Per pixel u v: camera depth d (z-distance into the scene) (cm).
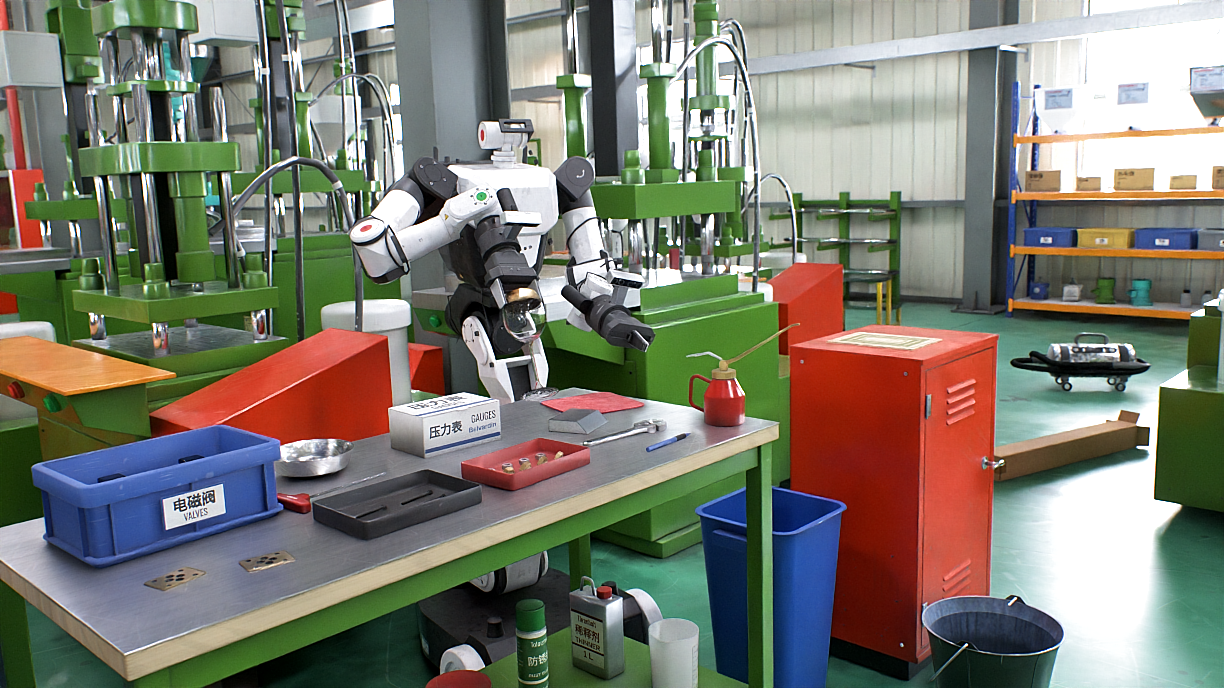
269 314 342.3
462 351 478.0
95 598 127.0
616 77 372.8
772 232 1102.9
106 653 115.9
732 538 237.4
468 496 157.0
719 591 247.6
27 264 598.8
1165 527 363.4
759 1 1072.9
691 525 364.8
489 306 254.3
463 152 468.2
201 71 1035.5
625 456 183.2
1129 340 741.3
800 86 1053.3
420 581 143.1
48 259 619.3
